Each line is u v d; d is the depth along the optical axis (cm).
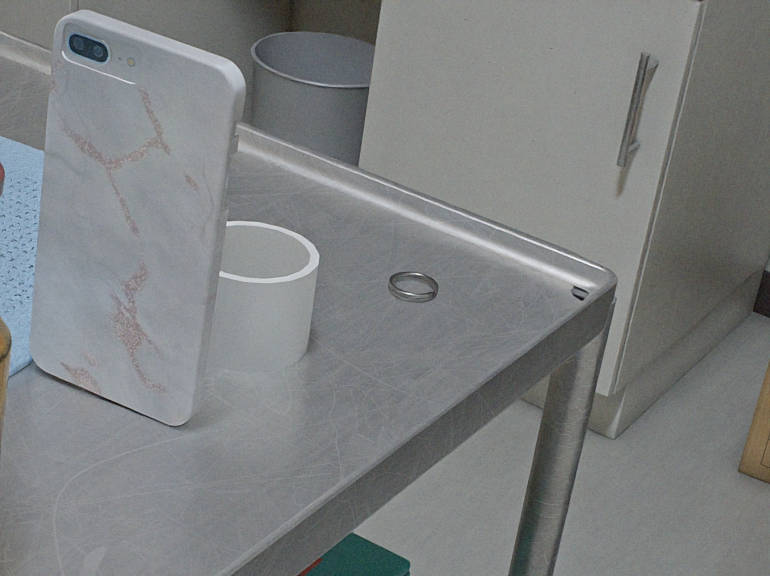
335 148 268.8
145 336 66.8
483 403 73.3
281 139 101.3
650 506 223.2
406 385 73.7
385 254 84.9
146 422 68.2
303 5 309.7
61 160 65.2
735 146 234.4
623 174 213.8
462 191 228.3
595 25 208.8
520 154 221.2
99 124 63.7
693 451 237.2
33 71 100.3
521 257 86.4
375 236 86.6
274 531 60.9
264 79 267.3
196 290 64.8
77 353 68.8
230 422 69.0
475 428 73.6
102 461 65.3
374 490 66.5
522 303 82.2
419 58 224.8
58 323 68.6
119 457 65.7
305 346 74.6
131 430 67.5
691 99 210.1
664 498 225.4
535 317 81.1
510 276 84.7
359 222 87.9
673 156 212.3
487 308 81.2
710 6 203.3
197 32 287.3
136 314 66.6
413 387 73.6
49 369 69.8
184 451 66.7
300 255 74.9
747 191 248.3
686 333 248.9
